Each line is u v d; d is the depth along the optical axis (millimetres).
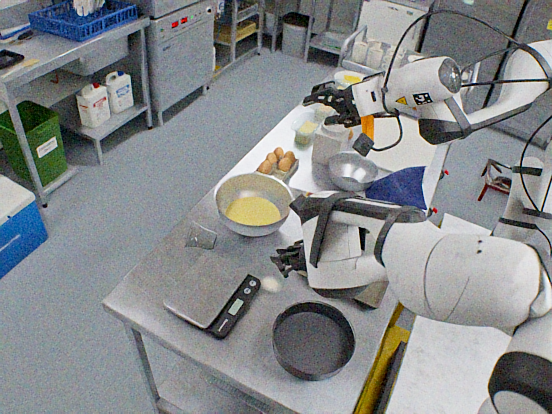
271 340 1057
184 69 3228
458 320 451
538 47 794
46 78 2923
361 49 2391
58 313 2029
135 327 1070
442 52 3564
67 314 2031
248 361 1009
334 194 676
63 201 2617
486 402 639
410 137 1800
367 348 1059
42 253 2295
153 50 2855
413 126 1873
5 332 1910
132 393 1778
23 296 2074
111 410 1709
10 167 2816
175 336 1040
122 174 2858
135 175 2862
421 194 1527
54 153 2575
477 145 3556
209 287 1118
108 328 2003
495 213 2898
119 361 1883
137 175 2863
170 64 3044
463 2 3230
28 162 2302
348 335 1067
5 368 1776
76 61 2512
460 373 1045
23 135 2196
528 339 381
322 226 674
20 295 2076
